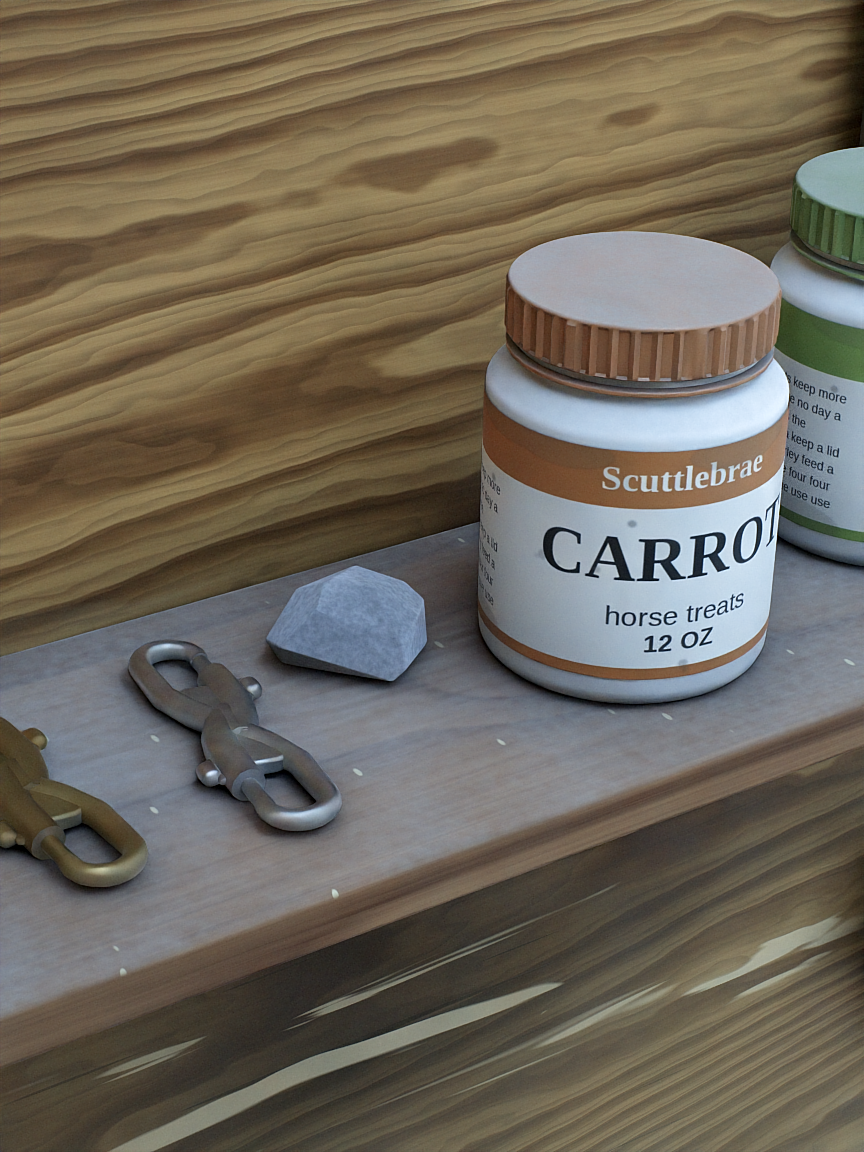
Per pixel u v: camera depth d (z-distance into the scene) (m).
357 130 0.762
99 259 0.729
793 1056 1.107
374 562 0.827
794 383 0.813
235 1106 0.914
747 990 1.066
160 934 0.637
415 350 0.812
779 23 0.843
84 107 0.706
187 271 0.749
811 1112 1.134
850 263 0.789
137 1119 0.888
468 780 0.706
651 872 0.995
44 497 0.754
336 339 0.792
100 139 0.713
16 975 0.620
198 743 0.722
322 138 0.756
